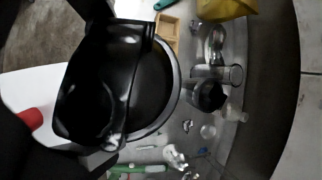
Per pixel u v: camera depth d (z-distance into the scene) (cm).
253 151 38.7
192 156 44.0
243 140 45.2
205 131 53.0
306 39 10.2
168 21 41.4
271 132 32.7
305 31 10.1
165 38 38.0
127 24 5.7
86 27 5.6
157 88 6.9
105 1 5.9
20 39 83.7
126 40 5.3
